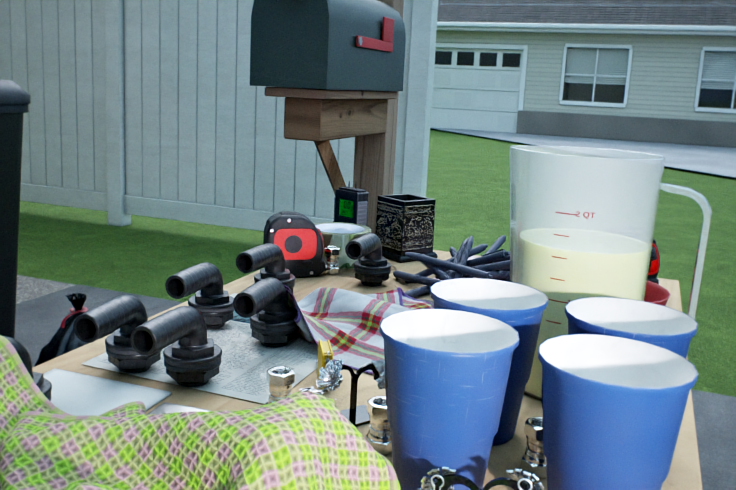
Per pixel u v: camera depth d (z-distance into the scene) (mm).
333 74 1513
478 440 506
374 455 484
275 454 423
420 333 569
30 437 480
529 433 571
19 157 2516
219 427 451
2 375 565
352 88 1614
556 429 475
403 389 506
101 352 787
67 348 2208
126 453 476
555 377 469
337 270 1148
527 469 575
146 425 483
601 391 444
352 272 1167
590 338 529
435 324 571
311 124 1587
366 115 1821
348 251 1026
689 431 664
